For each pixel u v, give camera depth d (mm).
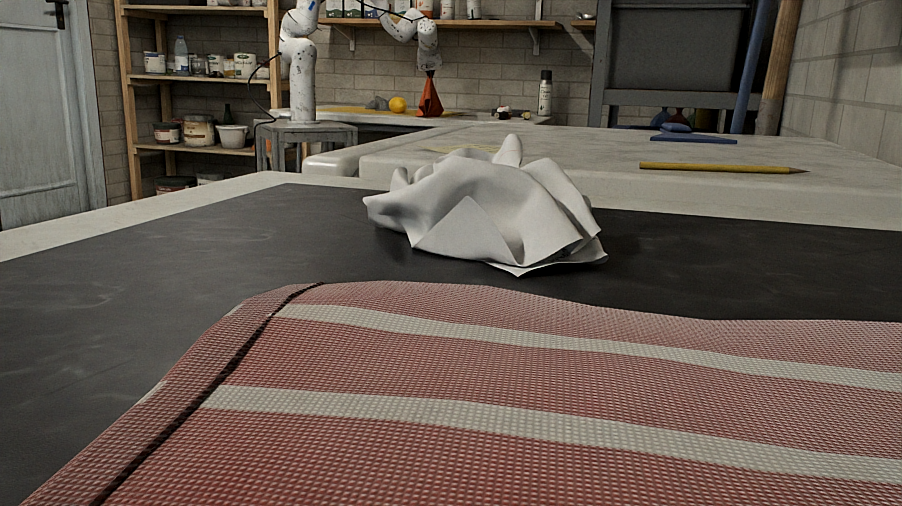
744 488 121
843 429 147
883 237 423
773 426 145
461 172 338
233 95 3868
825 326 207
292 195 500
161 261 324
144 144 3727
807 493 119
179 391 155
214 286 290
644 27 1765
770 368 177
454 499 116
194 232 381
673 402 153
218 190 516
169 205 456
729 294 301
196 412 146
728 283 317
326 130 2538
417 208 350
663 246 383
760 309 283
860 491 120
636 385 159
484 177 338
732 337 198
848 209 561
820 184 571
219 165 3997
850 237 420
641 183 601
